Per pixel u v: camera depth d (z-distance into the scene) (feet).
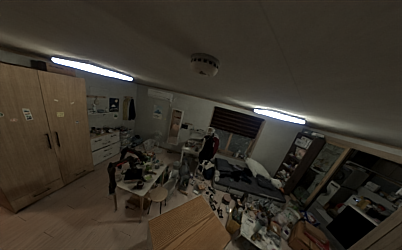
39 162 4.259
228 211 6.497
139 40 0.875
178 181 8.259
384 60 0.414
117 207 5.311
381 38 0.333
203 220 3.686
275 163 10.724
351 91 0.777
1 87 2.976
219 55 0.835
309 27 0.382
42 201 4.579
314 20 0.350
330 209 8.095
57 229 3.880
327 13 0.315
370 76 0.541
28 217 3.935
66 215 4.377
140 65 1.908
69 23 0.795
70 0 0.528
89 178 6.416
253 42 0.568
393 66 0.428
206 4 0.405
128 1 0.469
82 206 4.887
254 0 0.343
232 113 9.977
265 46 0.573
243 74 1.130
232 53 0.751
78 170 5.967
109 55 1.618
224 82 1.749
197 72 1.074
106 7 0.537
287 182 9.090
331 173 6.730
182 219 3.561
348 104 1.076
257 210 7.206
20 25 1.037
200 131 10.912
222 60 0.916
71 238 3.769
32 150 3.977
